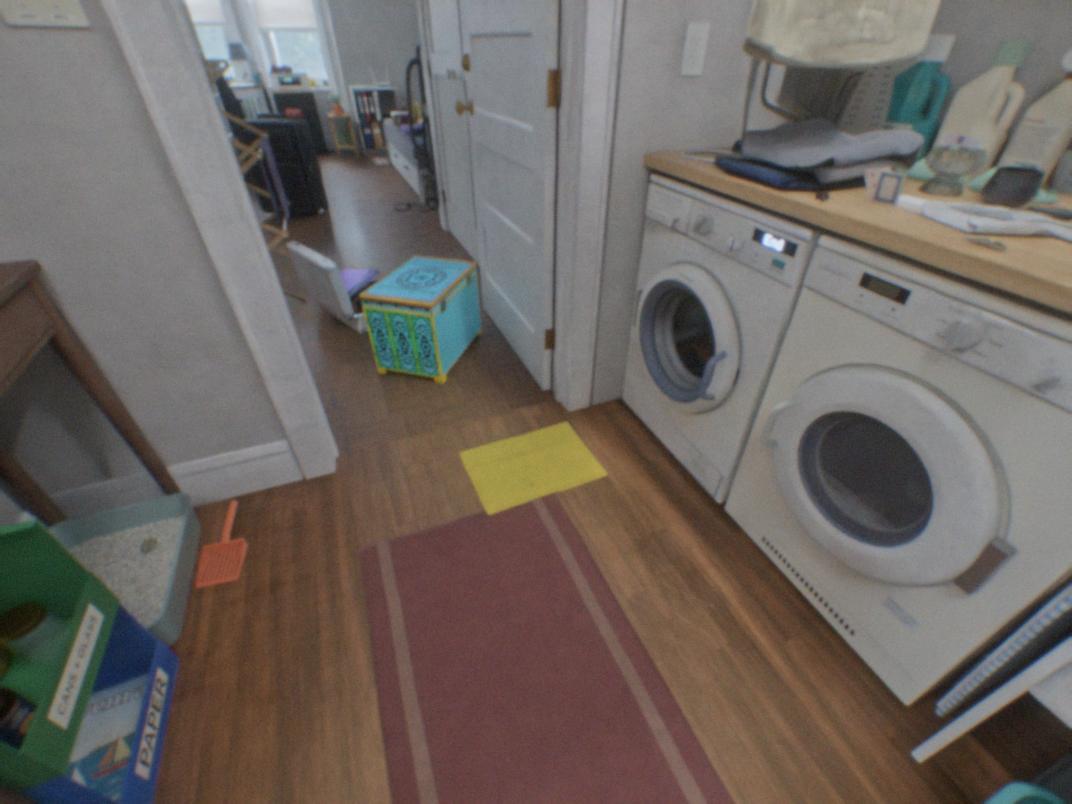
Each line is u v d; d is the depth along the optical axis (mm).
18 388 1121
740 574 1289
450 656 1104
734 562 1319
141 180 998
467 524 1406
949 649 897
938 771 940
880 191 918
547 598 1223
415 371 2001
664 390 1513
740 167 1091
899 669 1011
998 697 783
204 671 1077
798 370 1069
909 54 992
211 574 1272
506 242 1946
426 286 1911
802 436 1060
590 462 1627
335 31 5487
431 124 3283
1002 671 969
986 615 822
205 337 1217
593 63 1196
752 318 1160
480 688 1050
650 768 935
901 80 1241
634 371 1749
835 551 1043
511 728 989
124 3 843
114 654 1009
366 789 909
